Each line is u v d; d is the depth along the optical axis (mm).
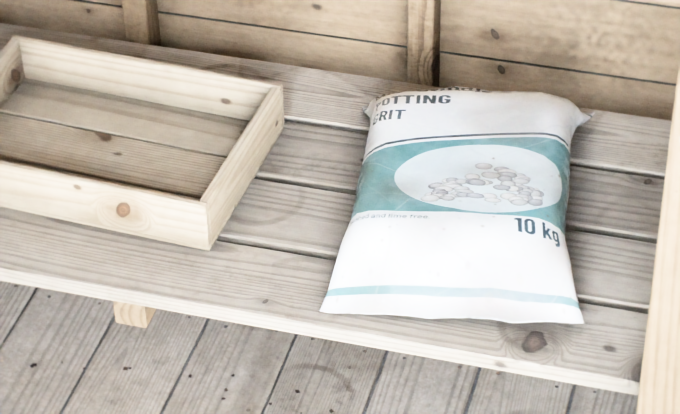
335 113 2318
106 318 2277
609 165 2223
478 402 2150
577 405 2142
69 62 2335
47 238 2131
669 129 2278
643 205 2159
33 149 2257
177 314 2281
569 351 1964
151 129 2286
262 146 2220
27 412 2149
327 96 2347
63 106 2328
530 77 2441
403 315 2005
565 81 2429
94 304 2298
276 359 2214
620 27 2352
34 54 2347
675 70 2370
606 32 2362
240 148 2147
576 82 2425
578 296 2037
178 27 2554
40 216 2163
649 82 2393
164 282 2065
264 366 2204
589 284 2049
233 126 2288
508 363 1958
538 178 2050
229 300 2039
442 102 2177
